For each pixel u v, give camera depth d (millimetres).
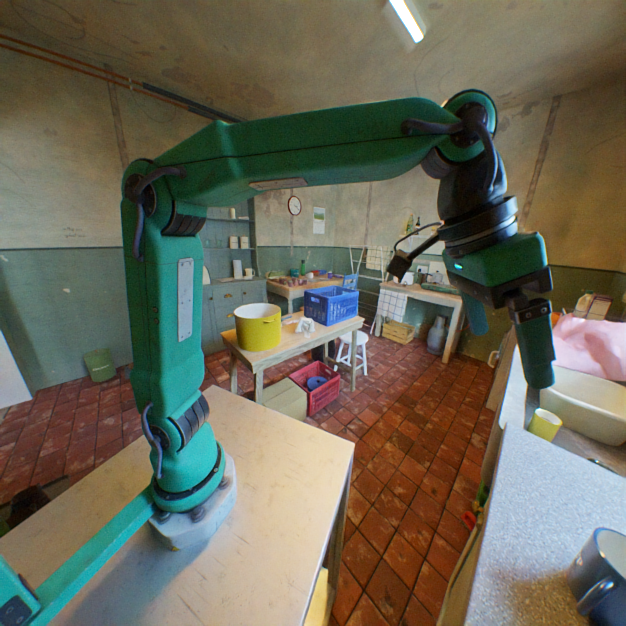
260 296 2979
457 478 1366
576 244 2012
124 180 227
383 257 3459
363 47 1566
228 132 197
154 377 300
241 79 1943
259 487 487
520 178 2208
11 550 352
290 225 3494
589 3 1131
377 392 2138
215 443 437
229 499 432
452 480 1354
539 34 1355
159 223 237
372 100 2186
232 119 2488
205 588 336
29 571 332
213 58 1702
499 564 324
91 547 306
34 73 1487
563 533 360
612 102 1691
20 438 1456
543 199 2116
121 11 1300
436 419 1833
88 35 1458
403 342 3154
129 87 1844
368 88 2011
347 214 3937
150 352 290
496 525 372
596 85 1731
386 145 181
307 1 1255
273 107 2373
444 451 1547
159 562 360
